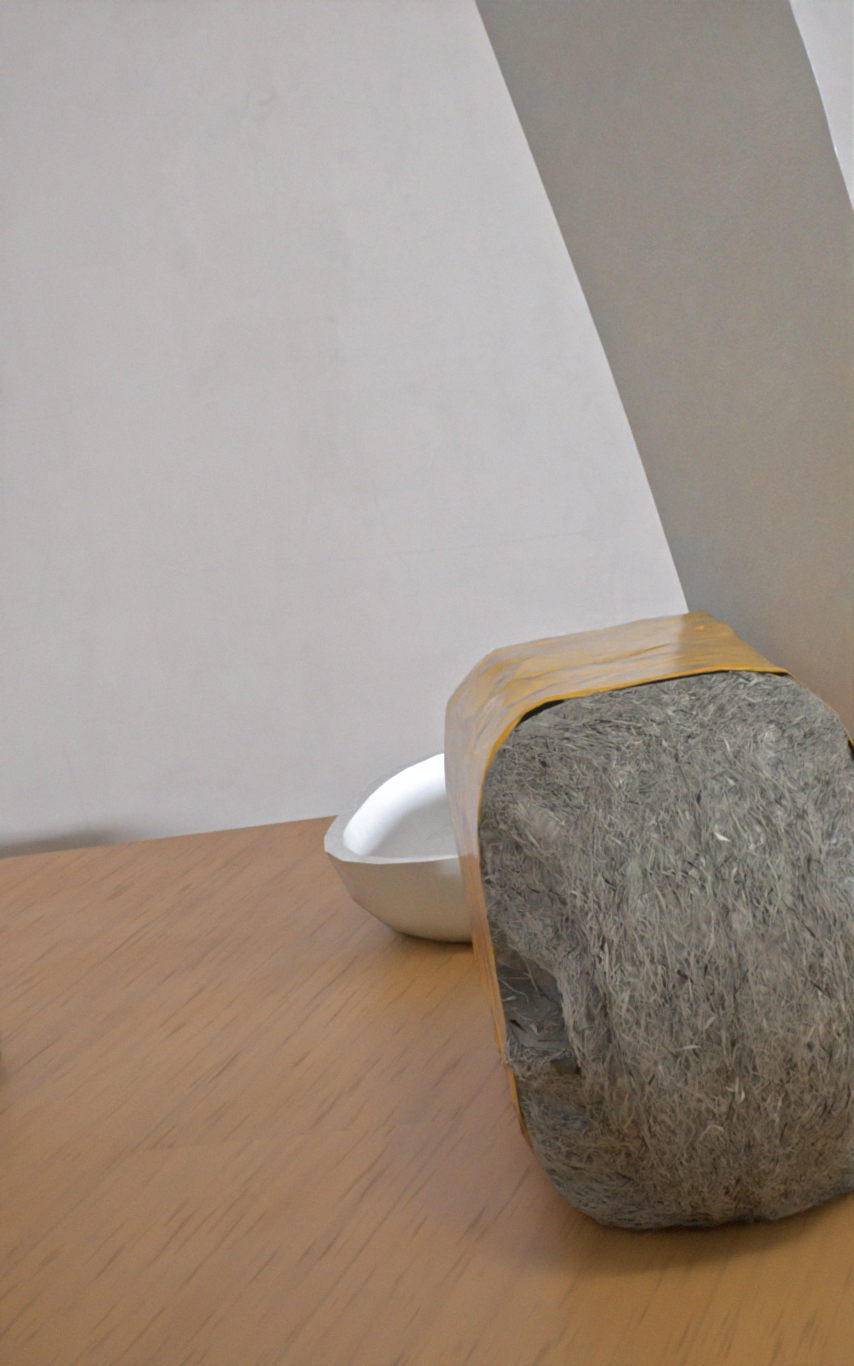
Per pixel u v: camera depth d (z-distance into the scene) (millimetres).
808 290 588
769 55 586
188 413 897
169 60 882
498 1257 487
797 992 448
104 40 886
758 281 596
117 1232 533
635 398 623
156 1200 548
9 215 900
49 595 915
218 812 914
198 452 899
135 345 898
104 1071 644
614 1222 488
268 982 697
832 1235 469
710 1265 466
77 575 912
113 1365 467
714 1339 435
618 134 609
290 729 906
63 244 898
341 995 674
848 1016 453
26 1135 605
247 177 883
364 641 897
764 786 459
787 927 449
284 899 782
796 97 584
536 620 885
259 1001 681
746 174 593
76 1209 551
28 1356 477
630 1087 455
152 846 884
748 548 611
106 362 900
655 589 876
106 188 892
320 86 874
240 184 884
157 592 908
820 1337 428
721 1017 448
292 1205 532
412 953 701
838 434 588
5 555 916
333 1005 666
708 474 614
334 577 896
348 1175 544
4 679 922
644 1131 459
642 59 601
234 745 910
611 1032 457
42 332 903
